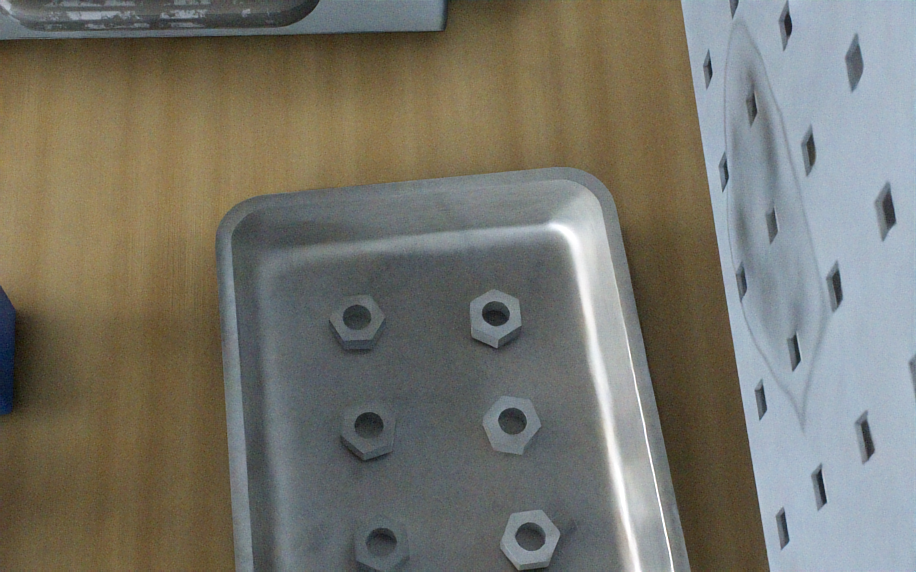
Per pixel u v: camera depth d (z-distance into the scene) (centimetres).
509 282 50.6
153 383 48.6
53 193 51.6
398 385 48.8
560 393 48.9
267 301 49.9
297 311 49.8
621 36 55.5
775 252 38.7
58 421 47.9
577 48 55.2
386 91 54.1
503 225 51.0
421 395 48.7
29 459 47.4
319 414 48.2
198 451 47.7
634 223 52.0
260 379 48.2
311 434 47.9
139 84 53.7
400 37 55.1
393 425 47.0
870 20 30.9
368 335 48.4
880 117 30.5
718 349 50.0
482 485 47.4
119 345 49.2
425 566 46.1
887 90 30.1
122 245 50.8
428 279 50.6
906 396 29.6
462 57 54.9
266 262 50.2
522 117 53.8
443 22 53.7
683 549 43.8
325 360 49.1
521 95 54.2
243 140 52.9
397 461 47.6
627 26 55.8
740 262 42.3
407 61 54.7
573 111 54.0
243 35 53.8
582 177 49.3
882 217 30.9
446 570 46.1
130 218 51.3
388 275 50.6
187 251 50.8
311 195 48.6
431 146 53.1
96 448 47.6
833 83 33.4
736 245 42.7
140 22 47.5
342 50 54.8
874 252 31.1
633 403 46.3
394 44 55.0
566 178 49.3
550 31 55.5
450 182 49.0
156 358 49.0
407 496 47.1
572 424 48.4
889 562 31.1
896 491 30.5
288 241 50.1
